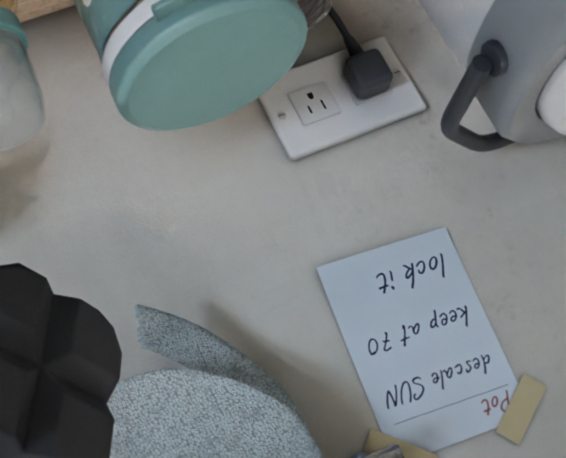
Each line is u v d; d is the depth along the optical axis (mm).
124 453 543
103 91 716
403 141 719
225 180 693
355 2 769
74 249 662
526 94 541
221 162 699
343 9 765
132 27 537
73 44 730
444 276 675
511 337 662
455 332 659
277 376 637
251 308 655
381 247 677
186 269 663
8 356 85
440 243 684
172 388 560
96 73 722
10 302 87
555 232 698
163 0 516
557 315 671
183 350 592
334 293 661
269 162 702
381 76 704
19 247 659
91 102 711
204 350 600
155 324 592
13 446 82
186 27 526
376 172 706
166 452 546
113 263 660
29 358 88
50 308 93
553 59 511
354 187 700
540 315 670
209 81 589
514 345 659
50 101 708
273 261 670
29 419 85
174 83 572
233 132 710
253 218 683
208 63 569
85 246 663
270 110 712
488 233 693
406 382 641
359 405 633
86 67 723
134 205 679
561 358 658
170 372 563
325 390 635
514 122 576
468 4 553
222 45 558
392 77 708
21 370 85
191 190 688
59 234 666
